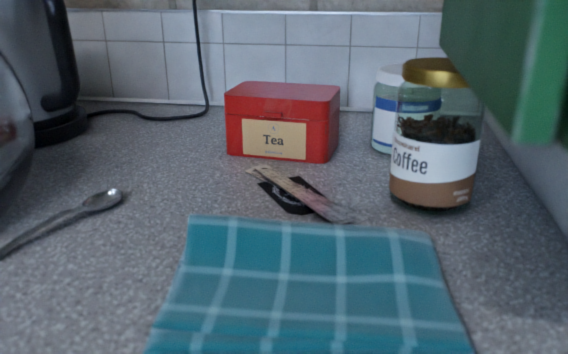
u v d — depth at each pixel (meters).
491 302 0.353
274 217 0.472
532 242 0.429
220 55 0.813
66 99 0.623
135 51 0.833
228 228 0.393
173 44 0.818
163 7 0.807
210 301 0.342
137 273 0.386
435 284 0.356
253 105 0.592
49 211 0.484
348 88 0.800
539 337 0.319
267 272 0.371
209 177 0.561
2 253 0.406
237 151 0.621
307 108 0.576
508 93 0.205
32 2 0.627
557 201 0.468
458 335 0.314
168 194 0.520
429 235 0.405
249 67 0.813
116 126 0.739
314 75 0.801
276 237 0.389
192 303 0.339
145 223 0.461
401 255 0.373
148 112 0.809
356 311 0.333
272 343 0.306
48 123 0.660
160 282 0.375
